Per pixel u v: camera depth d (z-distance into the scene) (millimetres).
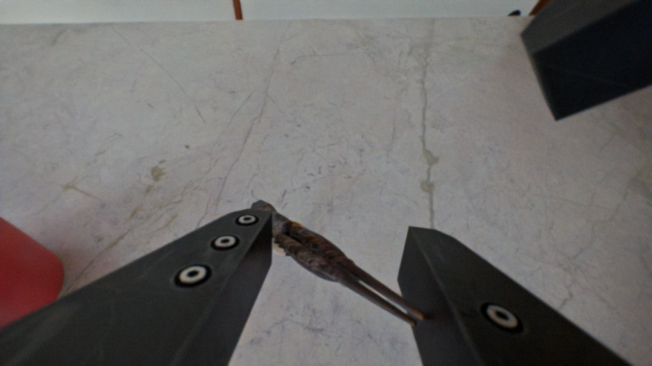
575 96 64
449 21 495
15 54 331
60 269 199
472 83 394
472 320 54
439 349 61
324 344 195
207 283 58
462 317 55
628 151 345
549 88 64
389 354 196
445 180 290
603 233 272
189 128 294
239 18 600
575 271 246
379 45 426
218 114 310
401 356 196
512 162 314
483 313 56
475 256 78
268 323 199
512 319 55
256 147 289
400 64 402
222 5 601
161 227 231
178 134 288
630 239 271
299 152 291
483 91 385
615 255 260
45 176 246
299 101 335
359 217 255
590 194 299
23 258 162
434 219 262
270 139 297
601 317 226
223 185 259
